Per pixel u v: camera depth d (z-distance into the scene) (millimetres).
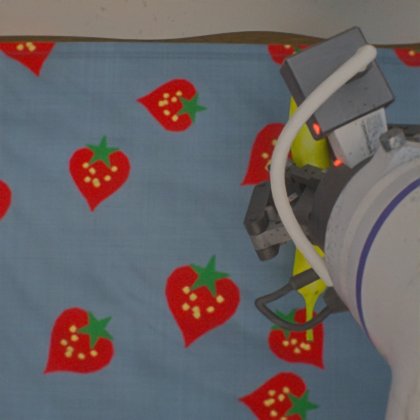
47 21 609
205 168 615
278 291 431
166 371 587
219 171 615
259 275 600
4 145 618
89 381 585
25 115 622
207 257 603
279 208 420
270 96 626
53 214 608
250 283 599
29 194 611
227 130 621
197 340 591
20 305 595
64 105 624
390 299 332
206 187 612
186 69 630
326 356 589
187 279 600
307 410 582
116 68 630
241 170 615
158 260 602
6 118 622
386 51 633
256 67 630
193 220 608
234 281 599
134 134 620
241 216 608
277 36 1461
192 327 593
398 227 344
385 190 373
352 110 424
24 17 603
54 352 589
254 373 587
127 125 621
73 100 625
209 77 628
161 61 631
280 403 583
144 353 589
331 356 589
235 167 615
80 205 609
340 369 588
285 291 431
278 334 592
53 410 581
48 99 625
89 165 615
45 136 619
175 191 612
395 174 379
